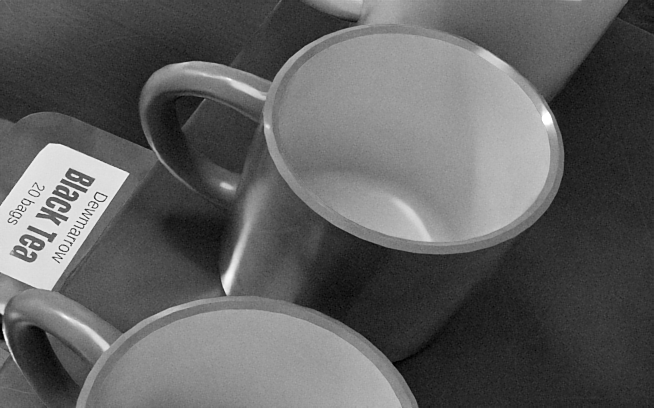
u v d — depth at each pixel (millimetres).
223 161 498
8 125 792
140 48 796
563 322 491
